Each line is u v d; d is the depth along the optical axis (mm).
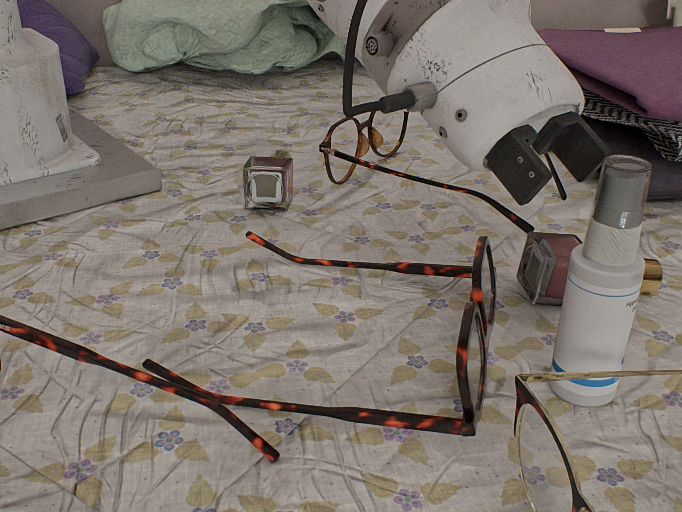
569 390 340
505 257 466
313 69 849
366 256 465
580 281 318
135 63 790
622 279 310
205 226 498
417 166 597
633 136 606
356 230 495
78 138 576
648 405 343
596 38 664
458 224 506
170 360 370
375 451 316
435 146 639
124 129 665
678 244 485
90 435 323
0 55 496
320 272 447
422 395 348
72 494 294
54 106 524
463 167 598
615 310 316
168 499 292
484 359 358
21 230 491
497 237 490
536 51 325
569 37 669
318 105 731
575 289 321
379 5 329
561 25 983
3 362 366
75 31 822
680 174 523
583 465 310
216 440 321
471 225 505
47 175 523
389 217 514
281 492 296
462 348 314
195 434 324
